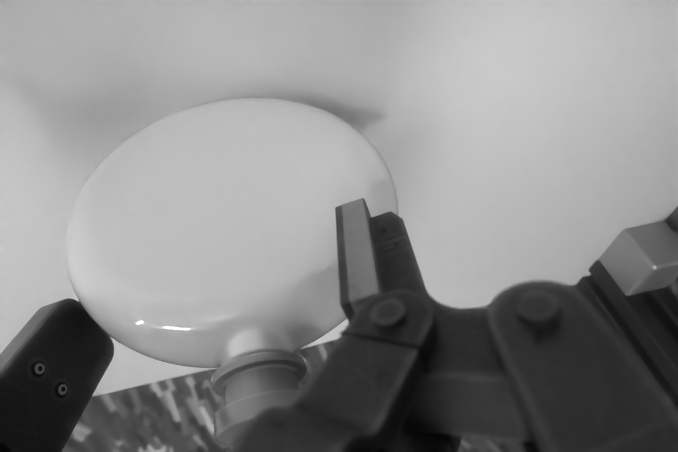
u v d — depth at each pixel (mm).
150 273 106
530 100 197
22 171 164
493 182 238
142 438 308
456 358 58
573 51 181
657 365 307
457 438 66
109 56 139
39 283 215
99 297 106
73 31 131
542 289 56
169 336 100
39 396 95
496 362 55
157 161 131
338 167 127
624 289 327
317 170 127
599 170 253
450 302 347
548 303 52
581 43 179
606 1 166
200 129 140
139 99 153
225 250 110
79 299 111
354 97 173
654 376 315
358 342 59
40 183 170
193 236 113
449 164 218
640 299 326
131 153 134
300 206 118
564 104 204
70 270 113
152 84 149
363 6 146
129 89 149
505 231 281
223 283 104
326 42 152
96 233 115
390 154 203
